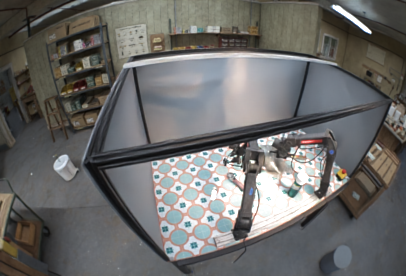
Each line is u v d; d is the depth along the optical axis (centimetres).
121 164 22.7
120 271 111.9
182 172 112.1
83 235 135.6
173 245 71.7
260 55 76.5
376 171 106.0
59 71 218.3
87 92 300.4
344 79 91.8
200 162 119.7
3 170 174.7
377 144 143.8
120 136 46.3
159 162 119.3
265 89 128.3
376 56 338.8
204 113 125.3
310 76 126.1
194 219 84.5
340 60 511.4
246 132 26.5
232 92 121.5
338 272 89.3
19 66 263.8
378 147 138.7
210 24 297.2
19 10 109.2
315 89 124.1
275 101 138.9
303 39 219.2
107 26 237.0
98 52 263.6
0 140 207.5
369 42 347.8
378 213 127.8
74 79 273.5
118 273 109.5
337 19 391.7
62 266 93.1
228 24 305.3
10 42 186.3
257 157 77.0
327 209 161.4
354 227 128.2
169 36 291.4
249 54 74.9
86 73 277.4
